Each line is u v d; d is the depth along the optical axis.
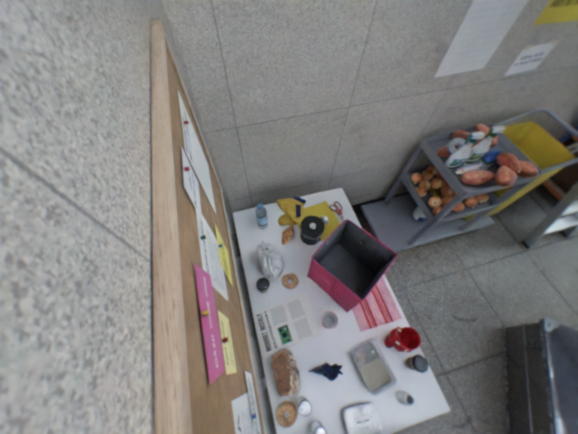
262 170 1.556
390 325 1.212
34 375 0.111
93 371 0.145
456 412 1.621
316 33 0.970
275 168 1.574
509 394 1.649
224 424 0.326
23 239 0.121
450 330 1.868
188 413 0.205
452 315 1.922
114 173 0.225
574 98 1.823
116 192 0.220
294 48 0.995
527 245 2.192
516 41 1.259
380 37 1.052
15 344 0.106
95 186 0.191
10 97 0.133
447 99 1.473
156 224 0.279
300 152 1.513
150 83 0.417
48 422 0.112
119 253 0.202
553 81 1.598
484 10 1.075
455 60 1.253
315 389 1.080
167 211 0.287
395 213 2.197
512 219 2.358
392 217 2.176
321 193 1.608
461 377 1.718
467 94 1.484
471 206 1.784
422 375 1.108
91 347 0.148
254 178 1.600
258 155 1.438
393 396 1.069
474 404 1.643
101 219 0.189
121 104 0.277
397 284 2.041
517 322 1.899
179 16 0.813
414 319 1.906
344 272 1.332
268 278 1.285
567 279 2.069
